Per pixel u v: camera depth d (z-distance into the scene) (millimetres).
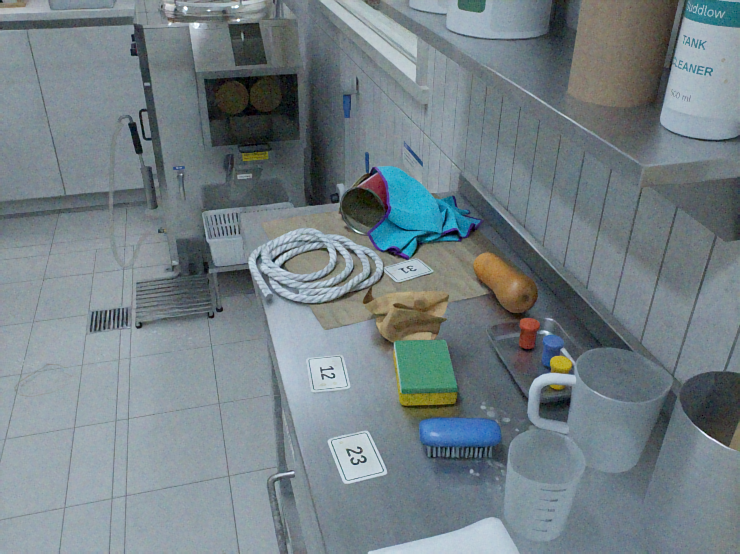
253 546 1683
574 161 1005
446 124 1472
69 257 2863
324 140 2773
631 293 912
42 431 2006
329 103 2589
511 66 785
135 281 2710
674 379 834
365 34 1995
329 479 746
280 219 1271
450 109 1439
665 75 760
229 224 2622
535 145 1112
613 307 958
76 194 3230
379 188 1192
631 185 882
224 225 2619
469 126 1355
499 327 962
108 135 3070
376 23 2126
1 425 2025
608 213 939
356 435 800
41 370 2241
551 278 1066
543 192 1105
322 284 1063
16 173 3048
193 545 1683
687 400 650
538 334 975
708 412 667
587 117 635
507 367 906
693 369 813
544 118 675
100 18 2870
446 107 1459
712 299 768
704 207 680
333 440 793
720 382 647
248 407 2104
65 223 3122
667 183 552
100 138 3067
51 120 2975
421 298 952
